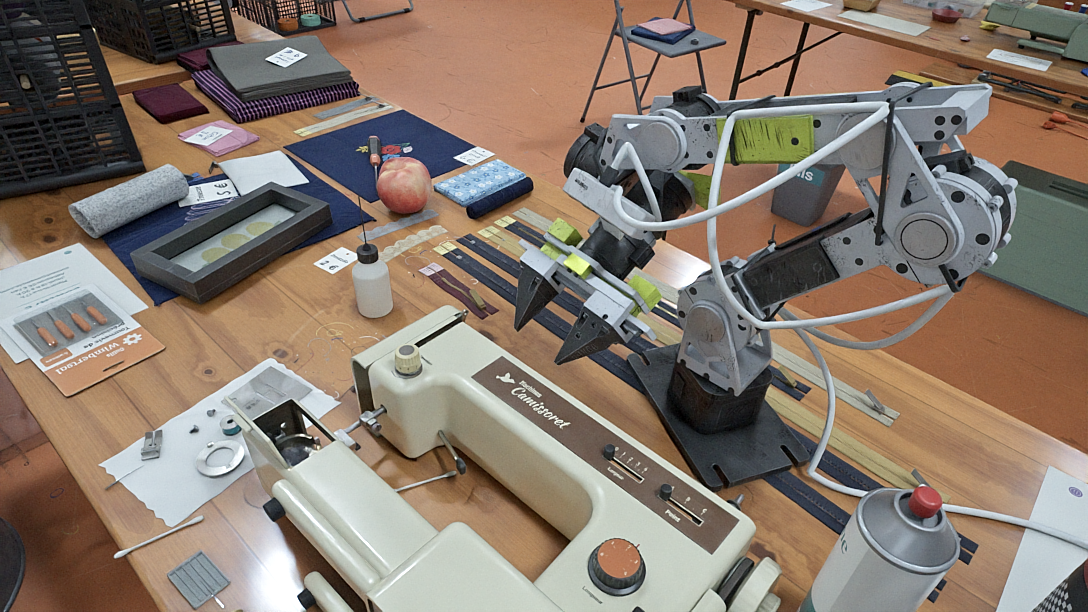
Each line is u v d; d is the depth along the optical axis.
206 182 1.115
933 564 0.443
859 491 0.704
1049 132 3.452
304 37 1.484
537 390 0.649
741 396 0.720
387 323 0.877
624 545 0.509
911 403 0.819
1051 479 0.741
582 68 3.795
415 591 0.439
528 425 0.616
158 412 0.742
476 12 4.487
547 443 0.602
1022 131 3.444
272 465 0.578
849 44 4.405
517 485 0.661
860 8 2.167
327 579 0.606
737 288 0.632
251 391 0.769
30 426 1.661
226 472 0.683
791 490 0.709
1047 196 2.181
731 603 0.524
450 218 1.082
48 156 1.047
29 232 0.986
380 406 0.688
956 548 0.455
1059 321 2.229
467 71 3.658
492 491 0.687
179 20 1.499
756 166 2.978
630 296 0.652
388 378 0.654
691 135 0.601
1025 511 0.707
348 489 0.555
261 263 0.941
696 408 0.733
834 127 0.513
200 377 0.785
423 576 0.447
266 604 0.585
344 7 4.399
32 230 0.990
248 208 1.016
